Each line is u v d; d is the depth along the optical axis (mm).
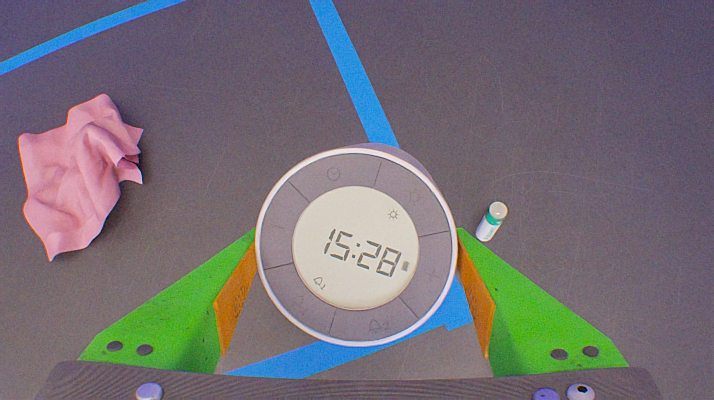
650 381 90
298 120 448
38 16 530
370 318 194
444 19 500
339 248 195
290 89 463
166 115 454
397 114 449
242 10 511
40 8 537
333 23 498
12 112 465
